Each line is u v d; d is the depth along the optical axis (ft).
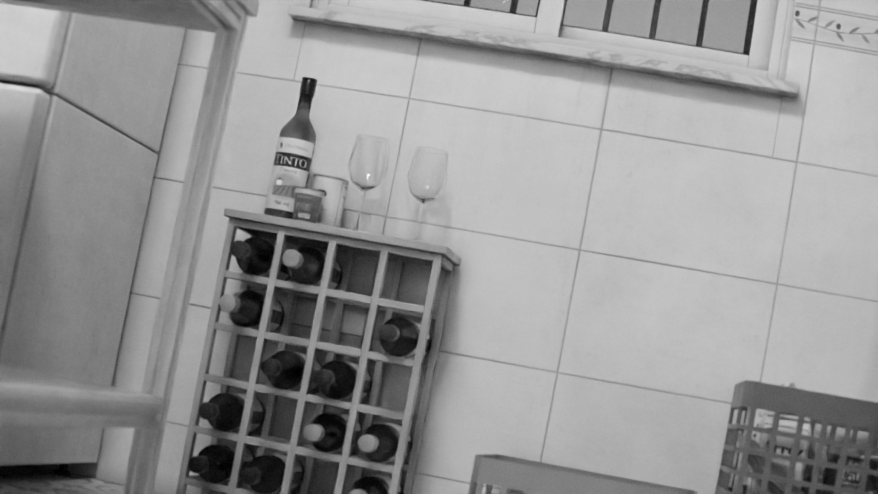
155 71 9.998
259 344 9.454
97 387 6.942
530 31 10.227
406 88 10.237
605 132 10.007
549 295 9.935
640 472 9.715
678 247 9.850
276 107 10.353
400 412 9.281
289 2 10.430
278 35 10.413
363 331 10.088
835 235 9.710
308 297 10.165
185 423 10.186
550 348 9.893
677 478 9.677
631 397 9.781
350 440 9.301
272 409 9.964
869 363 9.582
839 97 9.809
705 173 9.880
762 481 8.474
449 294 10.030
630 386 9.793
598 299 9.886
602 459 9.761
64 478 9.792
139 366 10.279
